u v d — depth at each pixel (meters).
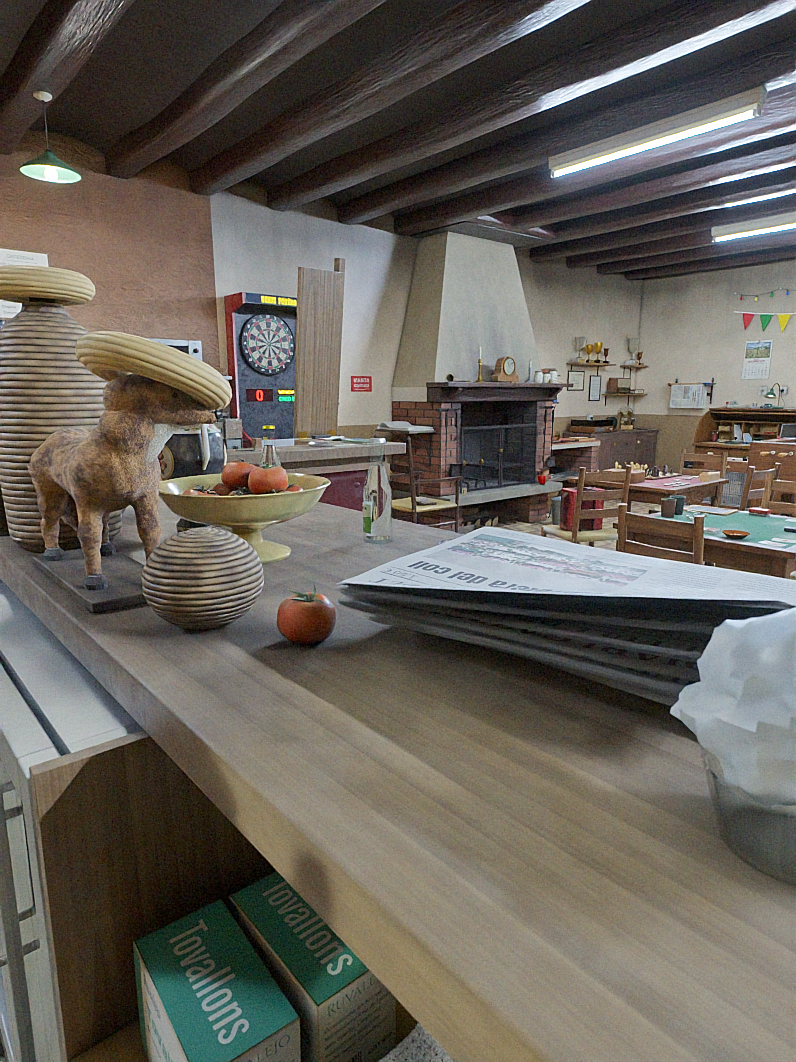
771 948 0.337
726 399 8.207
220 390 0.804
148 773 0.655
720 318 8.134
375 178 5.075
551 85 3.225
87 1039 0.659
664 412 8.833
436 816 0.438
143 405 0.798
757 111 3.223
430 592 0.668
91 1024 0.659
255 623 0.803
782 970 0.324
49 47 2.851
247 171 4.375
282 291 5.458
